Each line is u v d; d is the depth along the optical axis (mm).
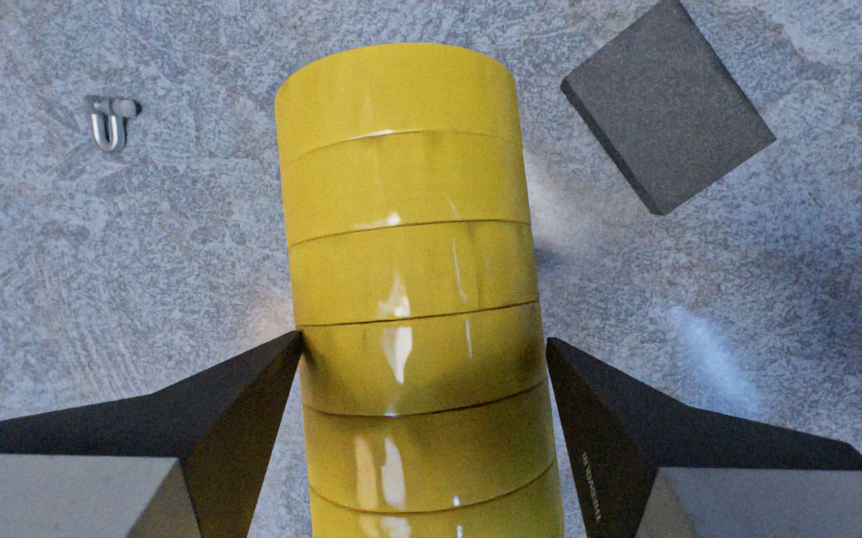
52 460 63
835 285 272
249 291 334
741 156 248
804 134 262
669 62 246
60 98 334
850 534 57
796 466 70
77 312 360
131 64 321
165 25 313
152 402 81
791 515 59
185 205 331
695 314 287
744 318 282
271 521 361
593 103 255
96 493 59
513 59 281
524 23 277
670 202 257
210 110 317
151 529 59
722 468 69
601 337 298
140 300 349
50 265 358
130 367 360
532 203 292
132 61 321
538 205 292
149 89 322
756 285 278
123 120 329
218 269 335
